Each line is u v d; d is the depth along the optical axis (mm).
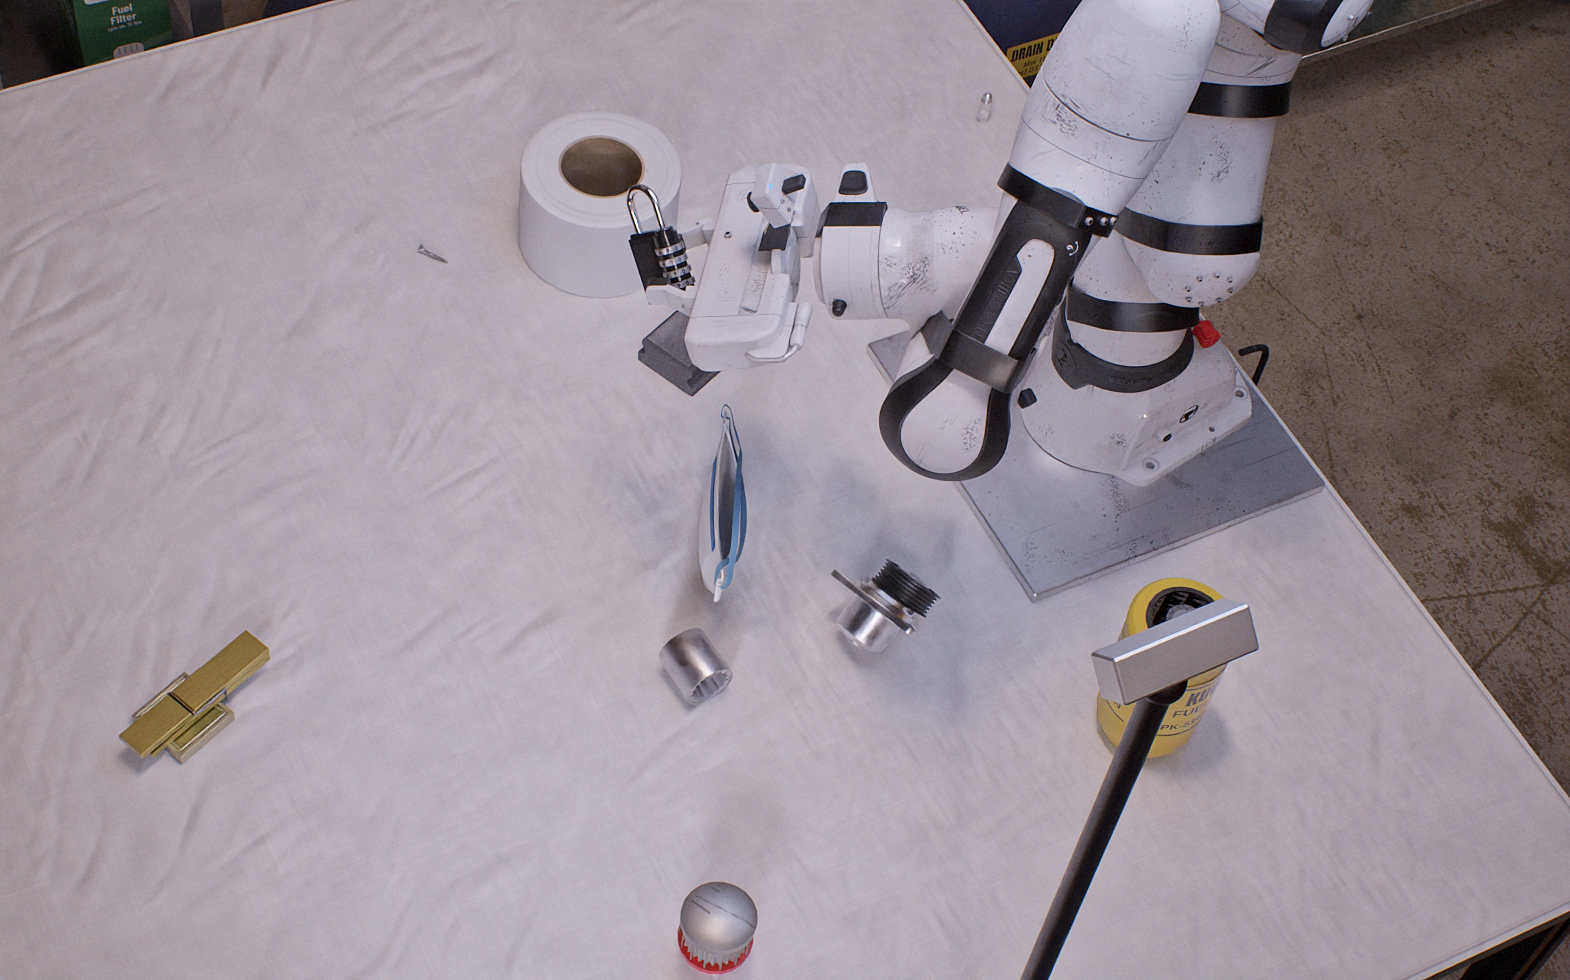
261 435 2331
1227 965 2102
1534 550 3472
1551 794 2226
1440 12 3809
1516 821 2207
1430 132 3928
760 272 1990
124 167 2507
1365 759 2230
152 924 2040
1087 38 1803
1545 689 3340
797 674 2231
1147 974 2091
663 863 2112
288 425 2341
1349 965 2112
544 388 2391
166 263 2440
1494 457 3561
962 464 1926
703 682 2212
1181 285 2068
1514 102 3983
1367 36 3764
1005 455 2376
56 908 2041
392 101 2590
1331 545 2364
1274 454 2404
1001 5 3379
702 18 2699
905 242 1945
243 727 2152
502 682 2200
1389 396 3610
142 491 2284
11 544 2239
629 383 2404
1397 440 3564
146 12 2868
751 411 2397
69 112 2543
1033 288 1857
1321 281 3727
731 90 2640
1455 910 2150
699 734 2187
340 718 2166
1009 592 2301
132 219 2469
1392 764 2230
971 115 2649
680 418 2385
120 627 2199
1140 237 2079
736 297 1975
